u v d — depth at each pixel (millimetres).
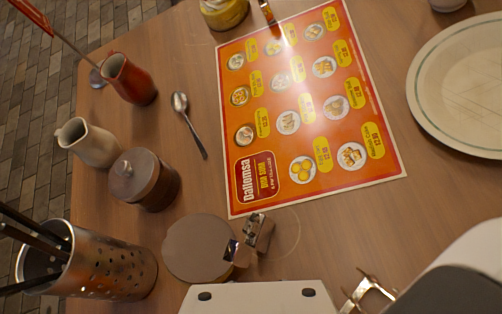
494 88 364
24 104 2188
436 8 431
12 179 1910
